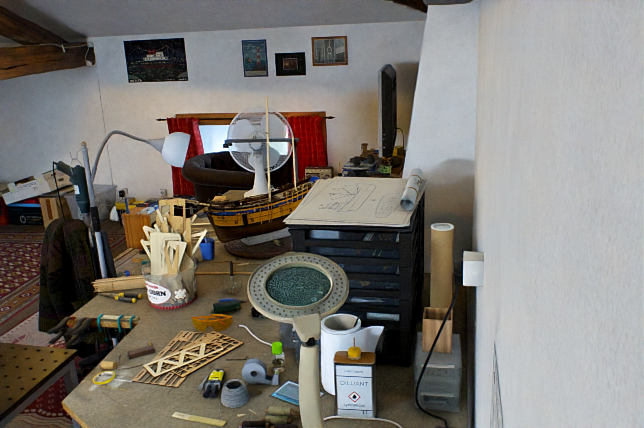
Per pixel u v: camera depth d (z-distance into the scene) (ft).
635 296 0.664
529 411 1.549
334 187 7.085
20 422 9.515
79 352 11.092
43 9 17.223
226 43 18.428
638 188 0.664
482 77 5.706
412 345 6.219
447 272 5.748
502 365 2.461
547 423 1.249
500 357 2.581
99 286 8.145
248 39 18.232
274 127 12.393
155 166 20.254
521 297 1.825
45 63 17.228
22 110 20.820
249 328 6.952
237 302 7.338
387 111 14.096
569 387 1.026
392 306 5.859
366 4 16.003
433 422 5.127
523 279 1.785
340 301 4.533
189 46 18.730
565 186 1.122
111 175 20.729
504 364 2.365
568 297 1.061
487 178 4.224
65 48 18.066
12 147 21.369
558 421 1.120
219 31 18.367
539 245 1.457
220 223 9.023
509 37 2.545
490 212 3.719
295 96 18.419
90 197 8.004
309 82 18.190
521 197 1.906
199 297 7.853
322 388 5.701
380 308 5.871
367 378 5.102
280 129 12.378
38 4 16.872
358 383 5.130
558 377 1.137
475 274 4.404
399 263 5.685
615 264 0.752
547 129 1.373
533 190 1.603
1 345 6.471
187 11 16.984
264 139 11.547
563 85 1.170
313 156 18.427
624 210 0.718
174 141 7.858
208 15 17.214
